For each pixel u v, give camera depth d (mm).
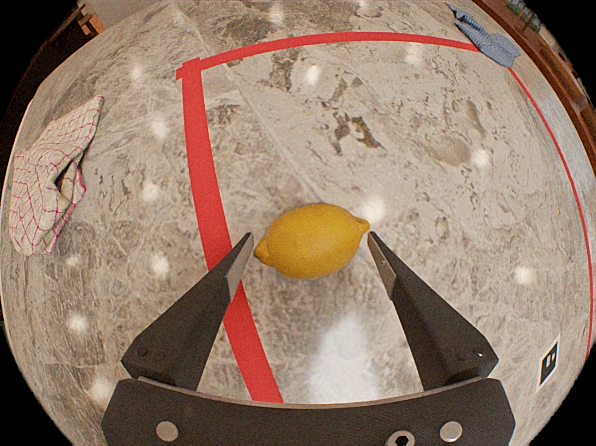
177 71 227
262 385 161
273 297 177
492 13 406
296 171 200
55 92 237
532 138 229
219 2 272
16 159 177
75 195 181
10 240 171
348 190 197
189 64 230
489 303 178
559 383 142
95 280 172
